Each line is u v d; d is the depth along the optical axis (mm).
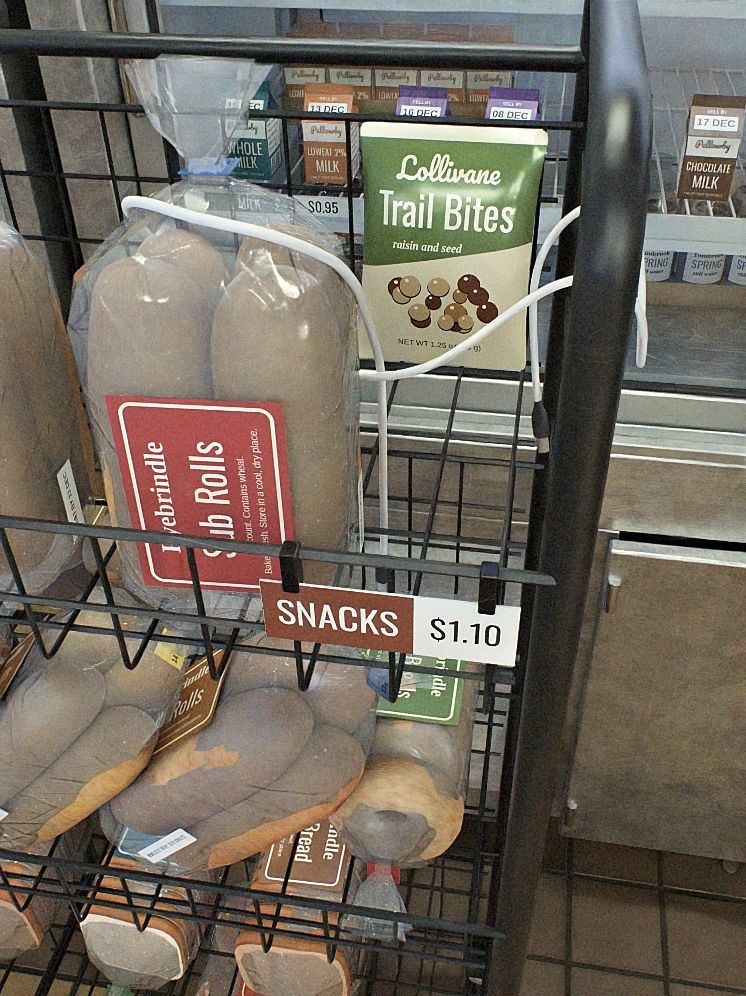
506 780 1172
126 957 983
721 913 1616
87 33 707
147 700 713
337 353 458
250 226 428
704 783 1383
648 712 1309
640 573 1157
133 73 419
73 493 557
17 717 656
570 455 376
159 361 448
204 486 476
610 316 337
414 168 686
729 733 1308
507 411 1143
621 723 1333
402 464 1157
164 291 440
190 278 460
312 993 961
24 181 987
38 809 705
